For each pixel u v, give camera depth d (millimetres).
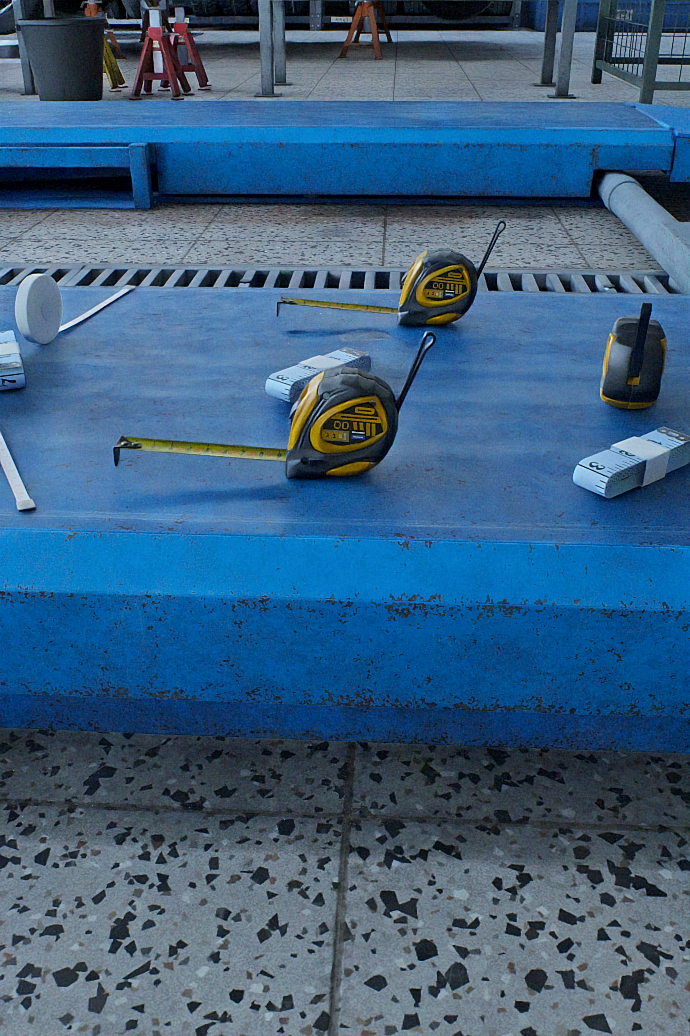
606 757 528
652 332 572
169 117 1860
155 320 767
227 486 519
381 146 1710
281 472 533
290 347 710
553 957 420
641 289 1380
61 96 3221
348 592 464
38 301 694
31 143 1742
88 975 413
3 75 4207
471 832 482
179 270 1400
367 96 3366
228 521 486
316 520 486
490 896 448
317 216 1700
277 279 1365
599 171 1771
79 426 588
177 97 3373
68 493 513
